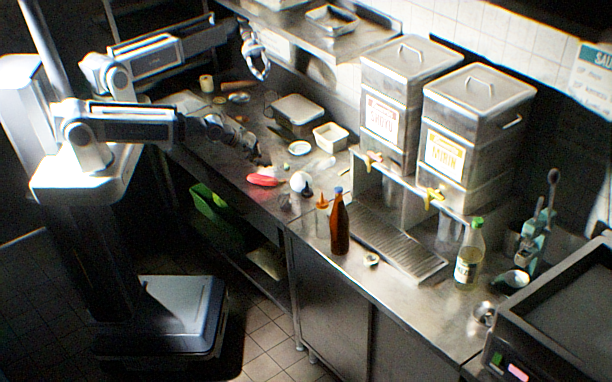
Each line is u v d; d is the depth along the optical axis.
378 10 2.066
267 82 2.811
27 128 1.913
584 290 1.667
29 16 1.723
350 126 2.490
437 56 1.834
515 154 1.828
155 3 2.966
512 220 1.997
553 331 1.575
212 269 3.235
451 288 1.963
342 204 1.929
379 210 2.230
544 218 1.776
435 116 1.735
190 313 2.667
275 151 2.495
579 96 1.652
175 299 2.724
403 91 1.783
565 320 1.599
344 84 2.422
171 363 2.678
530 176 1.932
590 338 1.557
